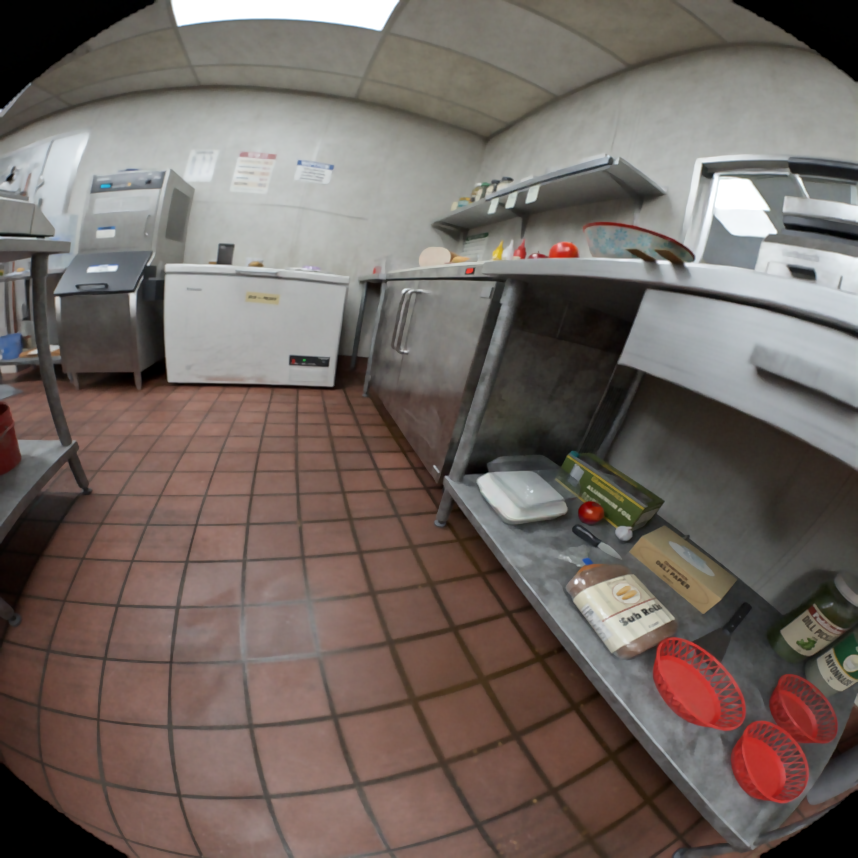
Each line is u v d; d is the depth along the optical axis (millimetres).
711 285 269
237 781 245
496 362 778
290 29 531
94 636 382
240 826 155
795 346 209
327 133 1571
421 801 288
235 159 1459
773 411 236
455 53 856
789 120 303
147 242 1237
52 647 297
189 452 1117
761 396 247
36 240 307
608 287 463
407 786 315
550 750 405
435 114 1627
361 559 851
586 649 473
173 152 1220
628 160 958
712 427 868
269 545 813
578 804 277
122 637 416
